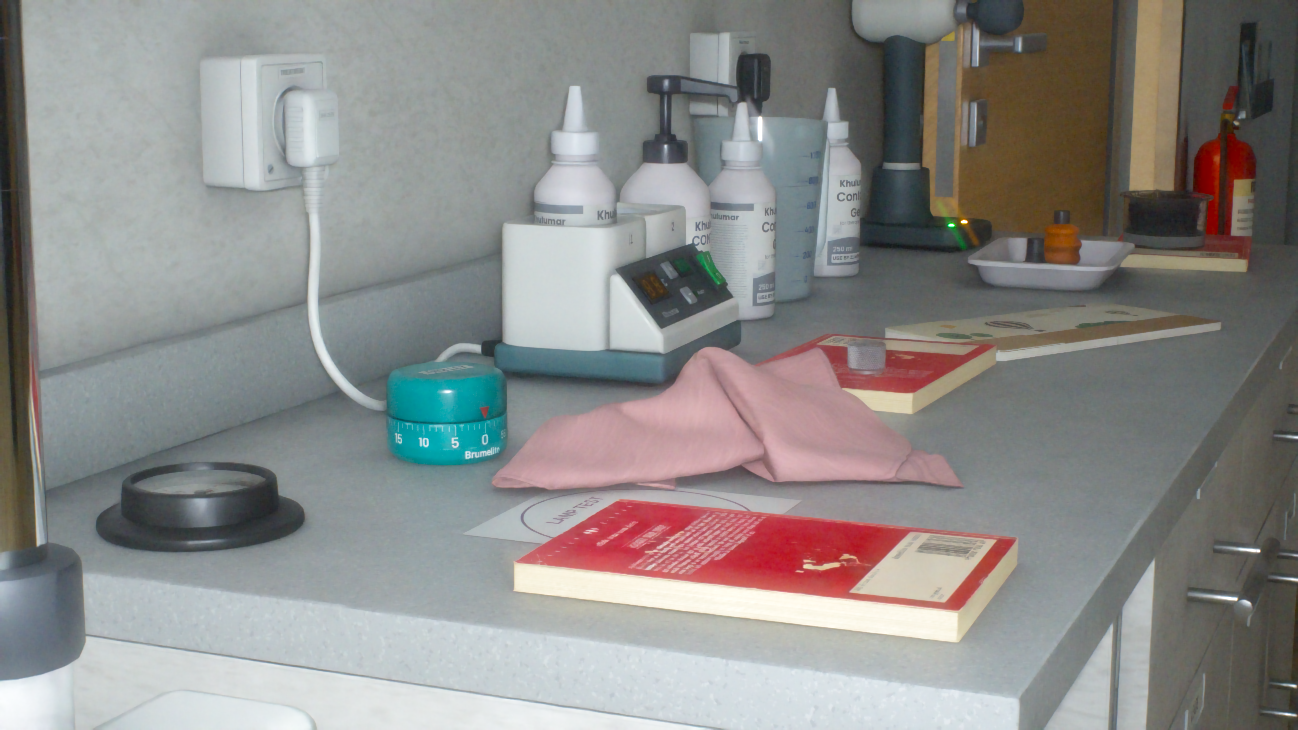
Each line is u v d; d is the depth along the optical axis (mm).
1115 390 1368
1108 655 1221
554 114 1693
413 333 1435
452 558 958
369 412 1285
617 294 1358
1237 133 5971
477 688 863
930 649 829
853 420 1164
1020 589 913
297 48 1329
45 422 1075
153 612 921
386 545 979
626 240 1384
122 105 1165
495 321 1551
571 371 1377
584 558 910
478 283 1521
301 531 1004
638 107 1855
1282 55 6970
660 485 1089
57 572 579
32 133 1096
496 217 1609
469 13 1543
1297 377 2023
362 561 952
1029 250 1845
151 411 1160
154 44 1189
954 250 2088
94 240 1151
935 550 928
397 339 1415
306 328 1305
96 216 1151
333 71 1371
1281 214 7337
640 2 1842
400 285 1413
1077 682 1231
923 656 821
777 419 1116
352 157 1402
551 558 909
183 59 1216
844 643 836
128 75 1168
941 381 1343
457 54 1530
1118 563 963
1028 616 874
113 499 1064
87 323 1151
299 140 1236
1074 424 1260
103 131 1151
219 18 1246
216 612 908
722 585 869
